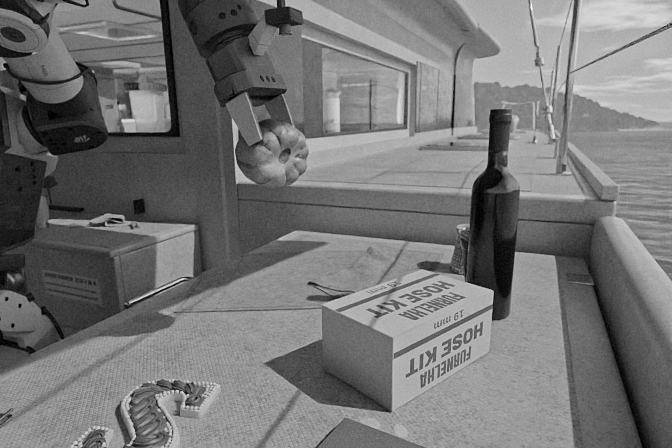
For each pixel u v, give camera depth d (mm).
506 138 677
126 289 1277
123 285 1268
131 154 1593
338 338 554
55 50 712
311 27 1900
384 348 494
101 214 1701
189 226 1494
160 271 1390
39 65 706
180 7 578
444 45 4136
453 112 4832
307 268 982
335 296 813
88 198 1730
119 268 1249
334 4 1987
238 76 549
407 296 591
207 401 512
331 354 570
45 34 622
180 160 1511
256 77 569
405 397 514
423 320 521
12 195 863
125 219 1603
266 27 567
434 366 543
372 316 533
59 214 1819
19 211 889
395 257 1054
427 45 3590
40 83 731
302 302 800
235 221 1473
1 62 910
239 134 1426
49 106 795
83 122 836
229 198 1463
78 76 784
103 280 1265
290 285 883
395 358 489
